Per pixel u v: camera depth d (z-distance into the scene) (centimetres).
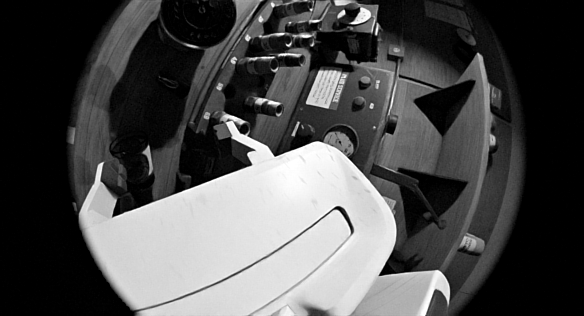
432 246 26.0
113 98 7.7
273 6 16.2
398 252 43.4
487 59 30.1
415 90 53.1
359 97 30.1
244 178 6.1
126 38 6.3
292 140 36.7
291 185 6.6
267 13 16.2
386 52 61.7
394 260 36.9
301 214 5.8
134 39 7.2
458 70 41.5
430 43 49.6
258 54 18.6
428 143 47.9
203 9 9.0
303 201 6.2
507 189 22.8
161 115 13.8
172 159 16.8
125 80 8.3
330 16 31.6
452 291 24.3
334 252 5.1
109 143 8.4
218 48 16.9
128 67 8.1
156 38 9.4
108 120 7.8
